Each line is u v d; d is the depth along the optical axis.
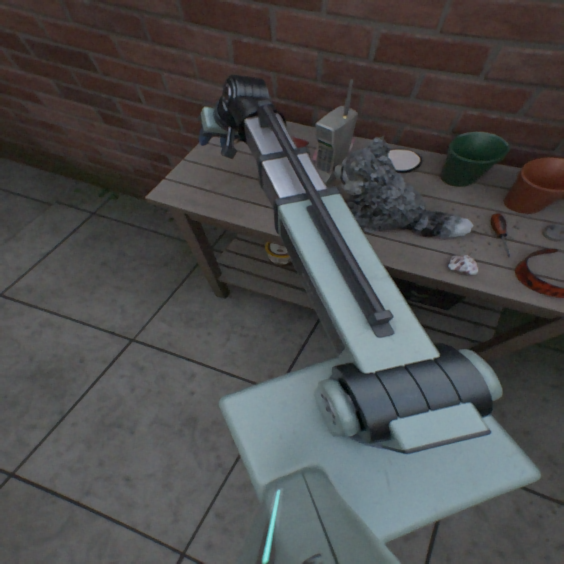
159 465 1.319
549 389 1.422
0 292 1.680
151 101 1.271
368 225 0.886
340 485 0.531
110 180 1.884
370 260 0.505
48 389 1.460
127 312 1.617
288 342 1.531
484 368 0.443
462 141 0.926
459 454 0.548
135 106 1.321
